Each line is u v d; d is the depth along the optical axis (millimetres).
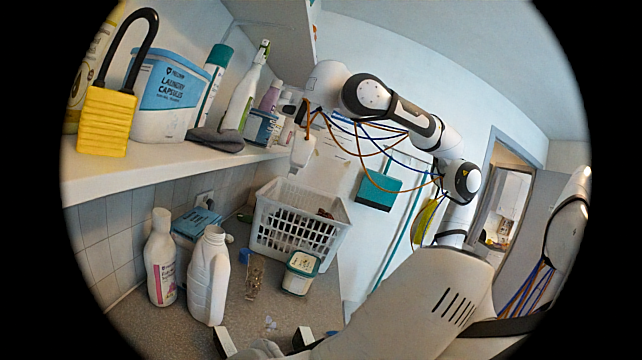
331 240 1164
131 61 190
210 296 406
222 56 439
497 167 2500
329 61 553
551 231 157
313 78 558
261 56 544
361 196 1475
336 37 1449
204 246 413
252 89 551
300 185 1472
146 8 106
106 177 103
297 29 547
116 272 298
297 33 574
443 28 1103
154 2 214
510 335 68
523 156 1503
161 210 411
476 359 72
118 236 324
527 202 1594
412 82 1472
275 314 599
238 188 1239
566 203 139
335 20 1437
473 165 579
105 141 123
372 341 115
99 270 224
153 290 368
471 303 110
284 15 475
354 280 1585
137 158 166
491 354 64
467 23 912
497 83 1349
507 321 87
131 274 369
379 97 490
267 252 951
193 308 418
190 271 421
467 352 88
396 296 131
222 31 520
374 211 1542
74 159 77
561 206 148
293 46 687
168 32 316
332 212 1472
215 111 708
